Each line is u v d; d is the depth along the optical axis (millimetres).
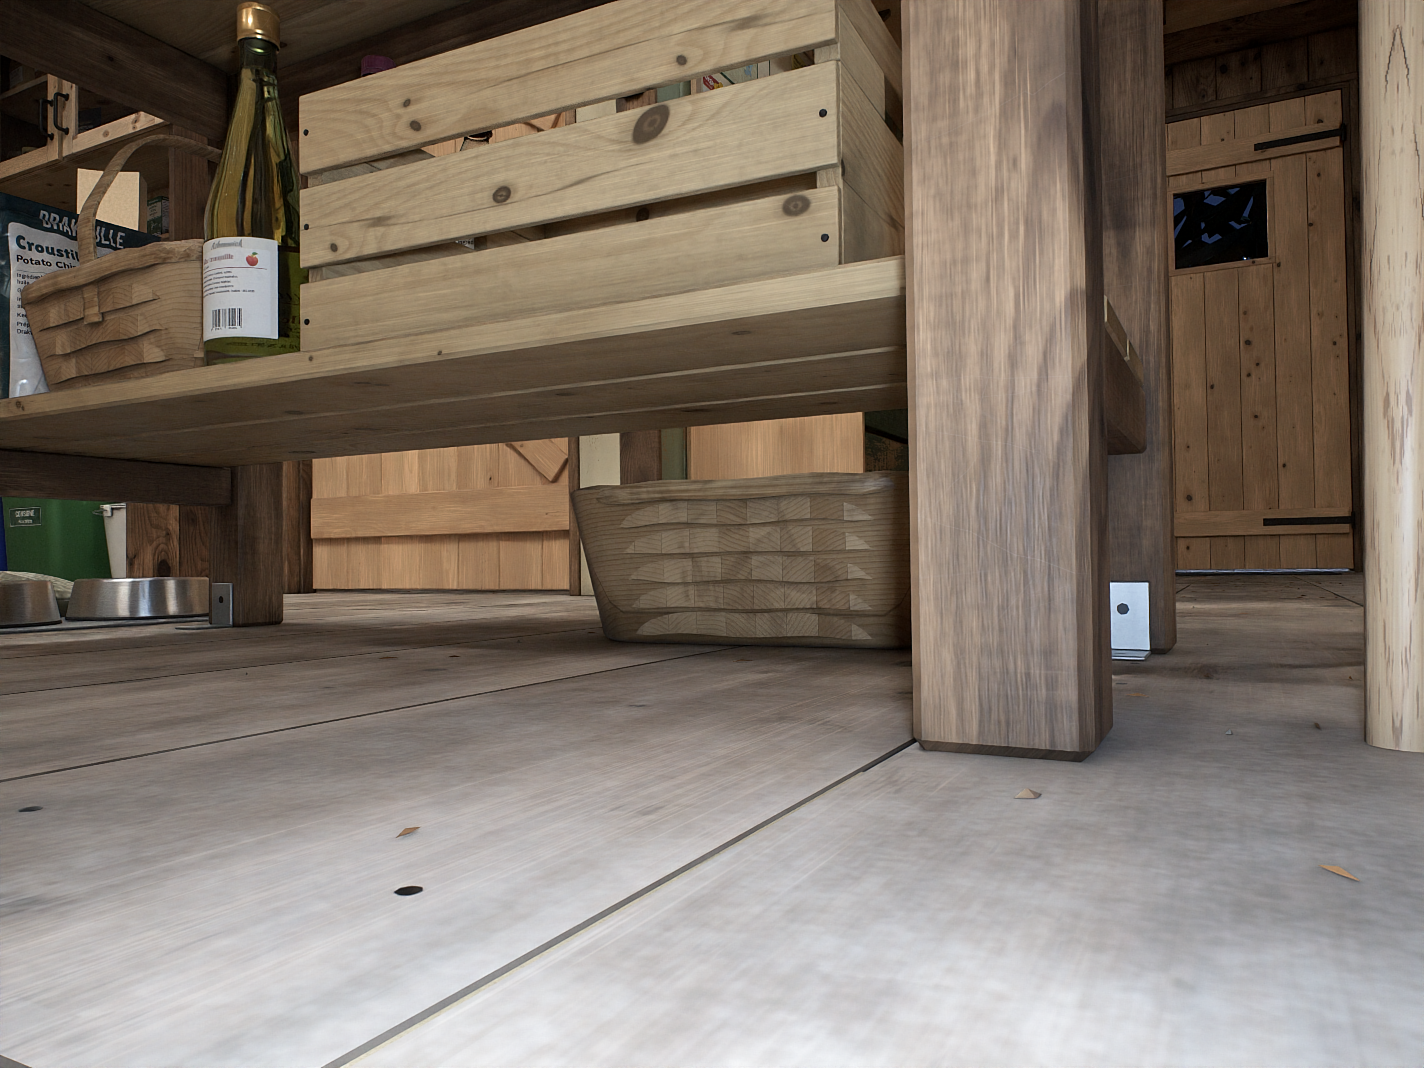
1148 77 800
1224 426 4430
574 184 636
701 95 597
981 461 393
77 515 2810
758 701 559
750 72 2778
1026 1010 172
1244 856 258
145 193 2822
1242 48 4401
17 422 890
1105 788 336
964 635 395
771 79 577
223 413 854
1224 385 4432
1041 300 383
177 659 864
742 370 691
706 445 2407
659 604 953
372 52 1244
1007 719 387
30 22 1114
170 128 2709
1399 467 395
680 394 786
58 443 1060
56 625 1336
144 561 2604
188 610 1493
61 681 704
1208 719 475
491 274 665
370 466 2854
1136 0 805
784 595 898
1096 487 397
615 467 2363
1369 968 188
